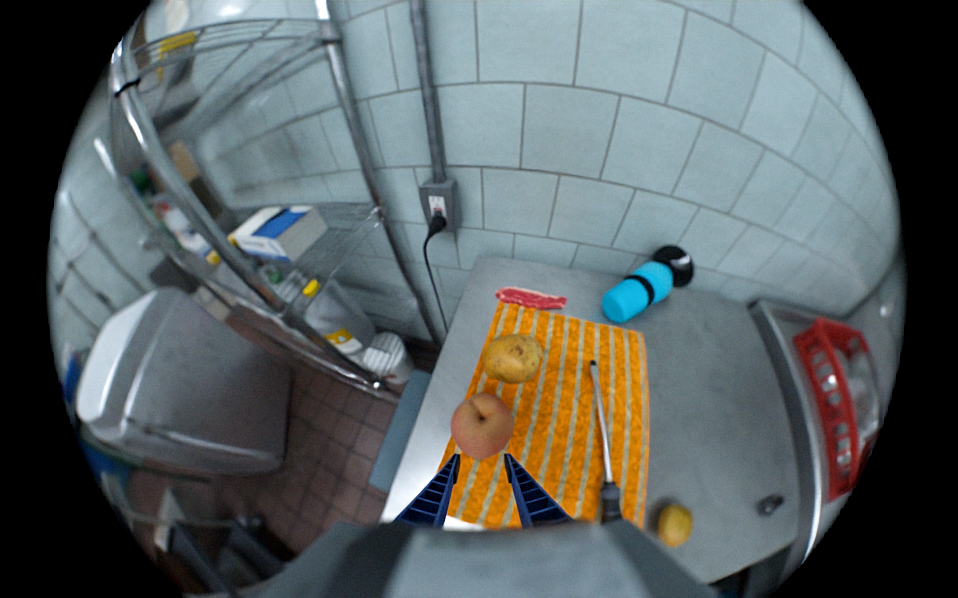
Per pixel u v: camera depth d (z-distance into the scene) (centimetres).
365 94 32.1
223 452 48.0
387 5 19.5
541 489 8.7
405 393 39.0
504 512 19.4
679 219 35.0
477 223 50.8
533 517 6.6
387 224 53.5
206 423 45.9
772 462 13.9
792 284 30.8
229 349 71.0
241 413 65.4
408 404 37.6
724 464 17.5
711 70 15.4
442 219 45.5
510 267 48.0
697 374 28.2
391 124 36.4
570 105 27.7
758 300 39.5
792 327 31.8
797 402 19.3
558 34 20.2
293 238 35.8
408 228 57.4
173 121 21.1
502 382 31.2
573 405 28.0
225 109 32.7
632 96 23.5
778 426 17.2
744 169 22.6
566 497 19.9
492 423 21.2
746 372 26.0
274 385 94.1
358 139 36.7
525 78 26.3
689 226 35.1
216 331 65.8
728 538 9.7
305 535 55.5
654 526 15.2
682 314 36.8
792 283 30.6
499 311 39.9
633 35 16.9
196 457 35.6
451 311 85.3
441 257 63.0
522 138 33.9
